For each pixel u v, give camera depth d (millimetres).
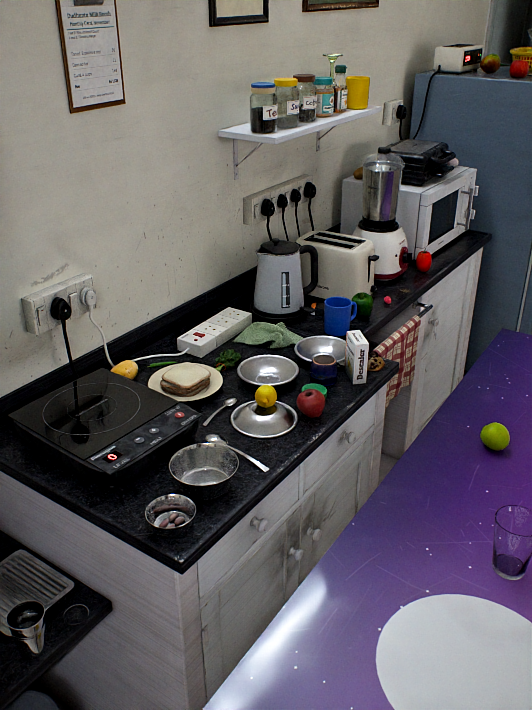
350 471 1872
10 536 1646
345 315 1983
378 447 1995
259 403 1606
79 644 1659
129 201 1771
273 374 1821
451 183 2539
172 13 1718
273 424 1585
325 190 2578
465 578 1372
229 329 1991
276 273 2030
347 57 2451
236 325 2017
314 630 1265
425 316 2505
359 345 1724
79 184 1624
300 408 1620
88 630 1425
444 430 1823
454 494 1596
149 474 1457
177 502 1346
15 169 1472
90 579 1489
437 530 1492
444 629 1265
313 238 2230
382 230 2306
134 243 1827
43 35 1441
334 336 2017
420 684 1166
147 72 1703
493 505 1562
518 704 1133
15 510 1572
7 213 1485
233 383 1785
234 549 1444
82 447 1438
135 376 1820
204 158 1965
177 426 1506
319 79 2098
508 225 2839
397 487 1620
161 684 1488
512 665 1198
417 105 2863
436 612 1299
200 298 2107
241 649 1626
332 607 1311
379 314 2148
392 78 2776
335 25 2333
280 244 2055
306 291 2160
